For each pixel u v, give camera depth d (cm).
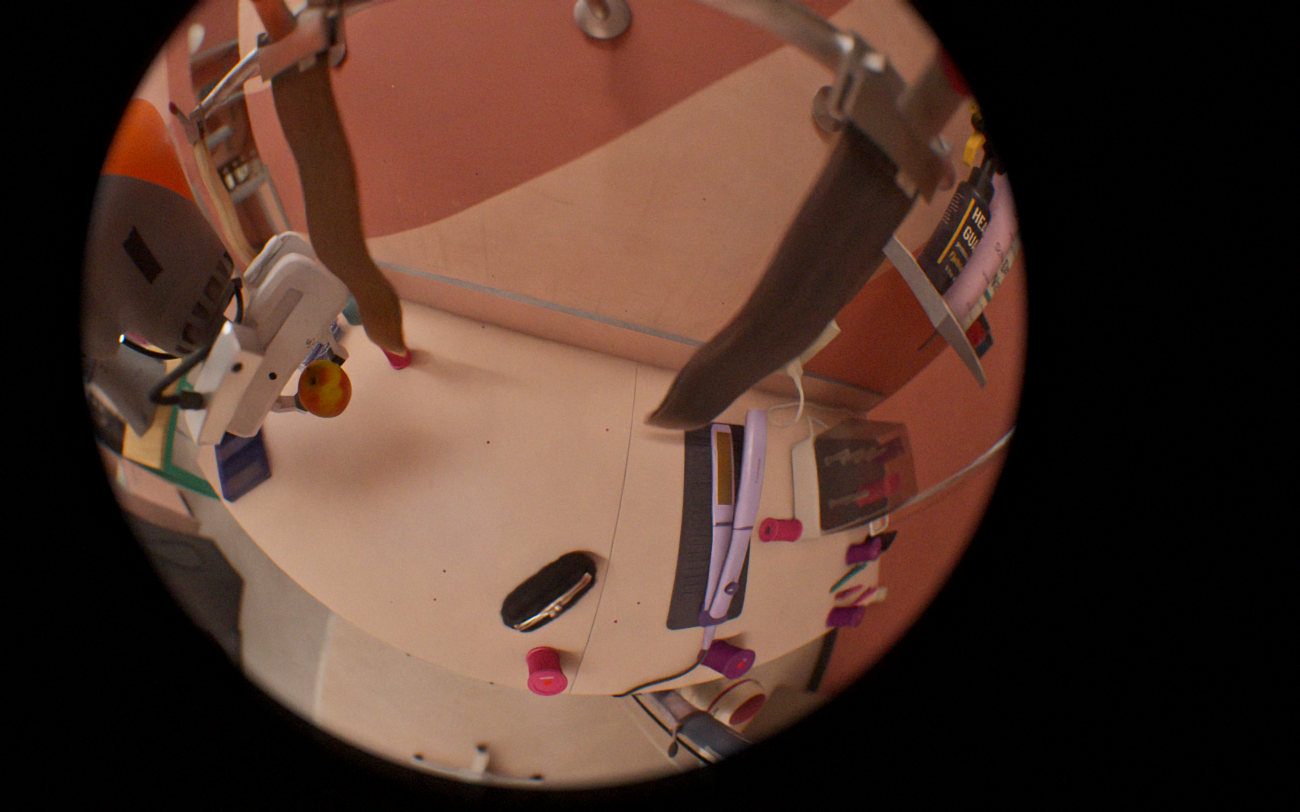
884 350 25.4
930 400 44.1
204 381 7.1
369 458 27.1
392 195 29.9
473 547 22.9
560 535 25.0
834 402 37.1
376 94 19.7
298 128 9.3
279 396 18.3
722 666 8.9
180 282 6.1
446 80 18.6
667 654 13.8
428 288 40.1
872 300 21.4
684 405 19.6
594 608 19.1
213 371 7.4
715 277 28.3
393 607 15.7
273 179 30.0
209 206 46.7
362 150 25.3
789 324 11.3
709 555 22.7
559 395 36.6
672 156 20.4
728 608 17.0
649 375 40.0
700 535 24.6
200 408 6.5
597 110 19.1
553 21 13.7
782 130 14.9
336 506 22.0
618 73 16.2
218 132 62.0
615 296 34.4
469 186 27.3
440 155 24.9
